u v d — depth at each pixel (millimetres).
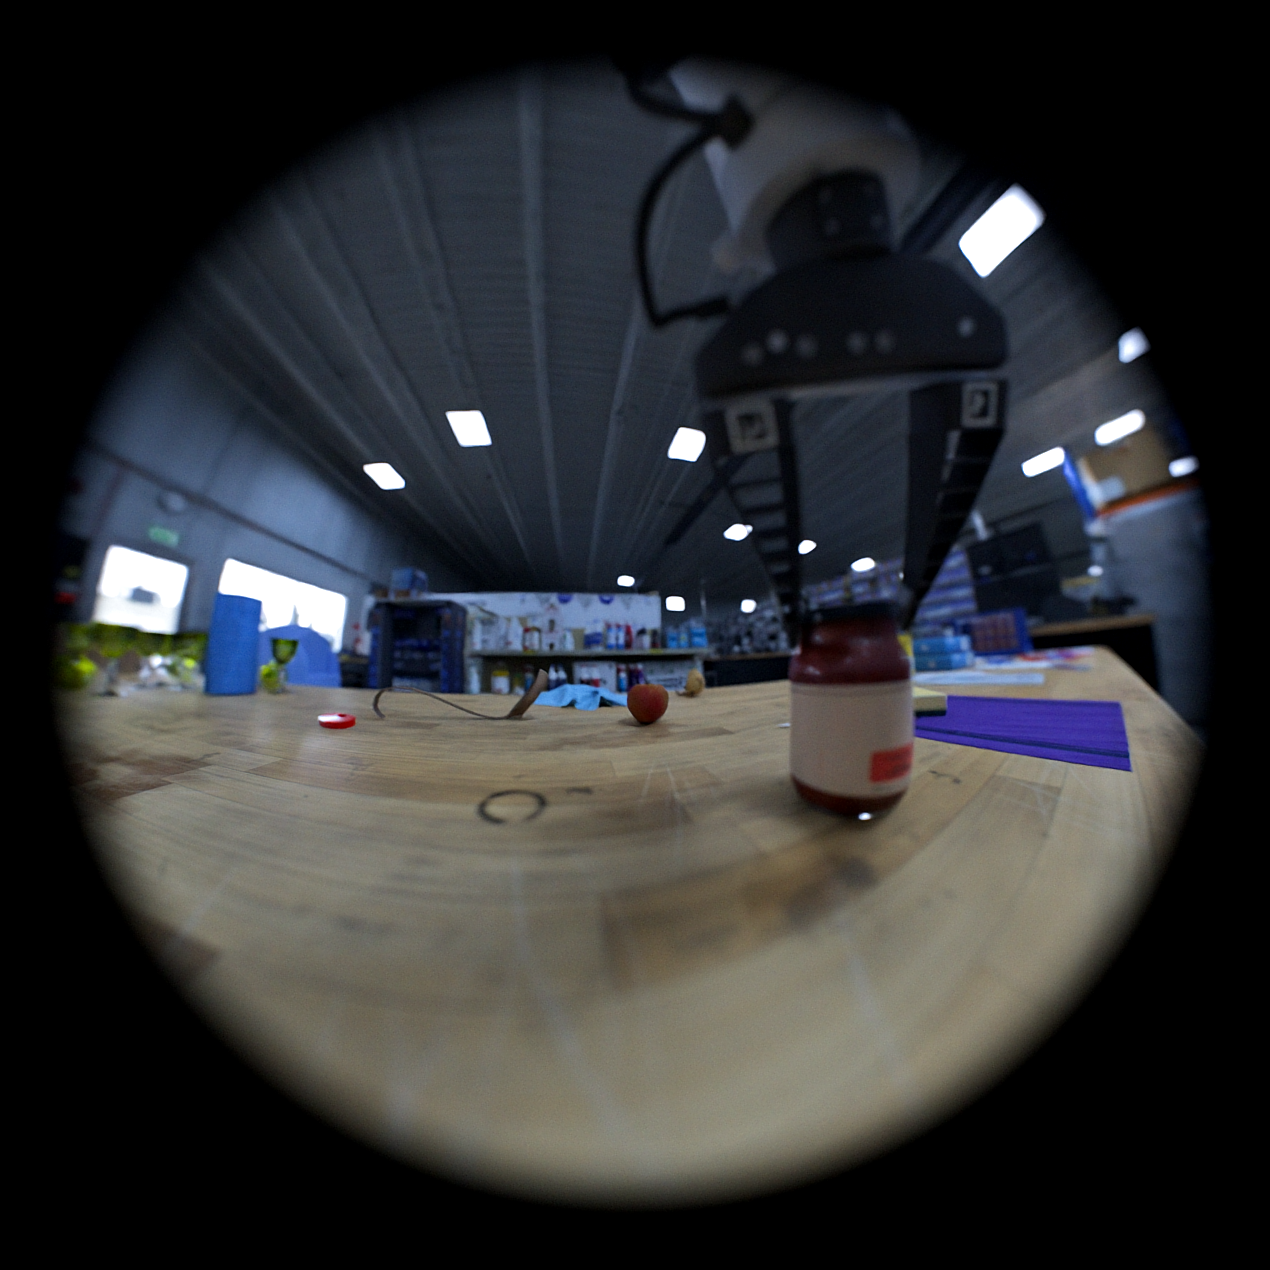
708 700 614
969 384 51
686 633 2436
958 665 633
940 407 62
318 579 3364
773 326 61
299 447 2468
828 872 78
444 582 8705
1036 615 859
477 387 2925
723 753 250
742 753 244
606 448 4560
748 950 52
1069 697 156
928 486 84
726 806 148
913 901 50
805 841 101
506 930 60
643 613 6039
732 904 72
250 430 1625
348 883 59
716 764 223
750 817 132
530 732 343
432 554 7684
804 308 54
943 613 2438
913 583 111
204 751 98
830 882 72
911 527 104
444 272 1379
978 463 69
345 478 3631
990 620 865
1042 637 744
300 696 406
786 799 145
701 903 75
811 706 131
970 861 54
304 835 73
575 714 484
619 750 277
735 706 510
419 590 1974
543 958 52
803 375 71
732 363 73
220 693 267
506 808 146
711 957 52
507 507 5593
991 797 81
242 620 318
